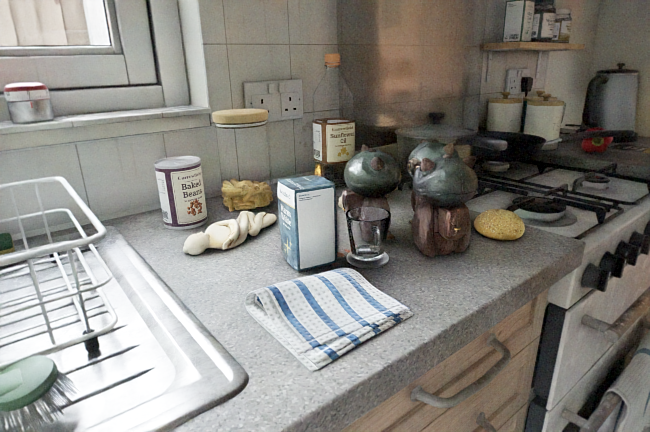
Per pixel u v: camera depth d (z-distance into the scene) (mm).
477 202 916
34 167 685
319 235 548
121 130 761
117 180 771
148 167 800
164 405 336
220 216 769
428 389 533
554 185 1024
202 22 793
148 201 816
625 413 1104
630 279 860
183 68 883
